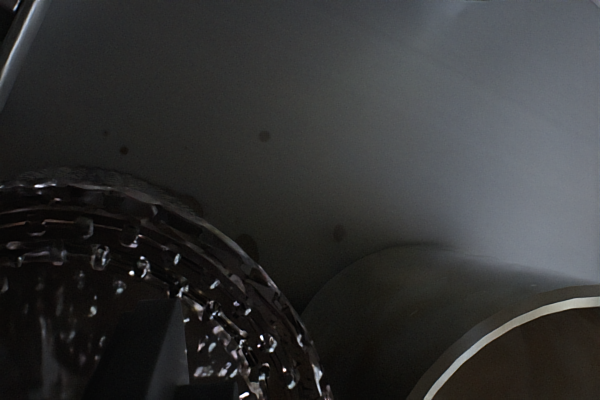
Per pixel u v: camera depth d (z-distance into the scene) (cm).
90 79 22.0
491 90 24.5
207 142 22.8
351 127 23.6
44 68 21.7
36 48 21.6
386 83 23.8
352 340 18.5
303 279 23.6
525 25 24.6
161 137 22.5
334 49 23.4
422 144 24.1
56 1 21.7
